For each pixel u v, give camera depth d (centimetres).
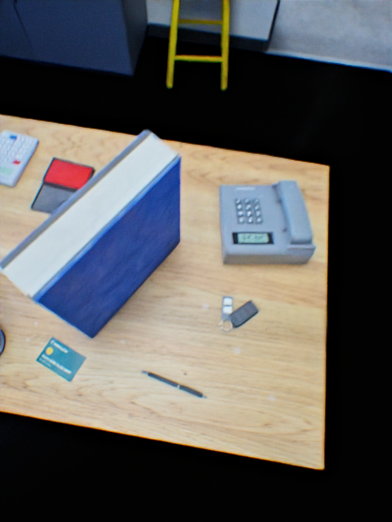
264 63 235.8
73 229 47.1
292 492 144.6
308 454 66.1
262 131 214.1
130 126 212.3
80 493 142.1
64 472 144.6
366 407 157.7
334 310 173.8
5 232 81.0
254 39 232.7
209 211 84.8
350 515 142.3
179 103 220.3
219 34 233.4
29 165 88.0
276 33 247.2
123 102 219.2
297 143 211.6
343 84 230.9
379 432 154.1
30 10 188.7
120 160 51.4
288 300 77.1
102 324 71.8
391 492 145.8
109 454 147.6
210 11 221.4
